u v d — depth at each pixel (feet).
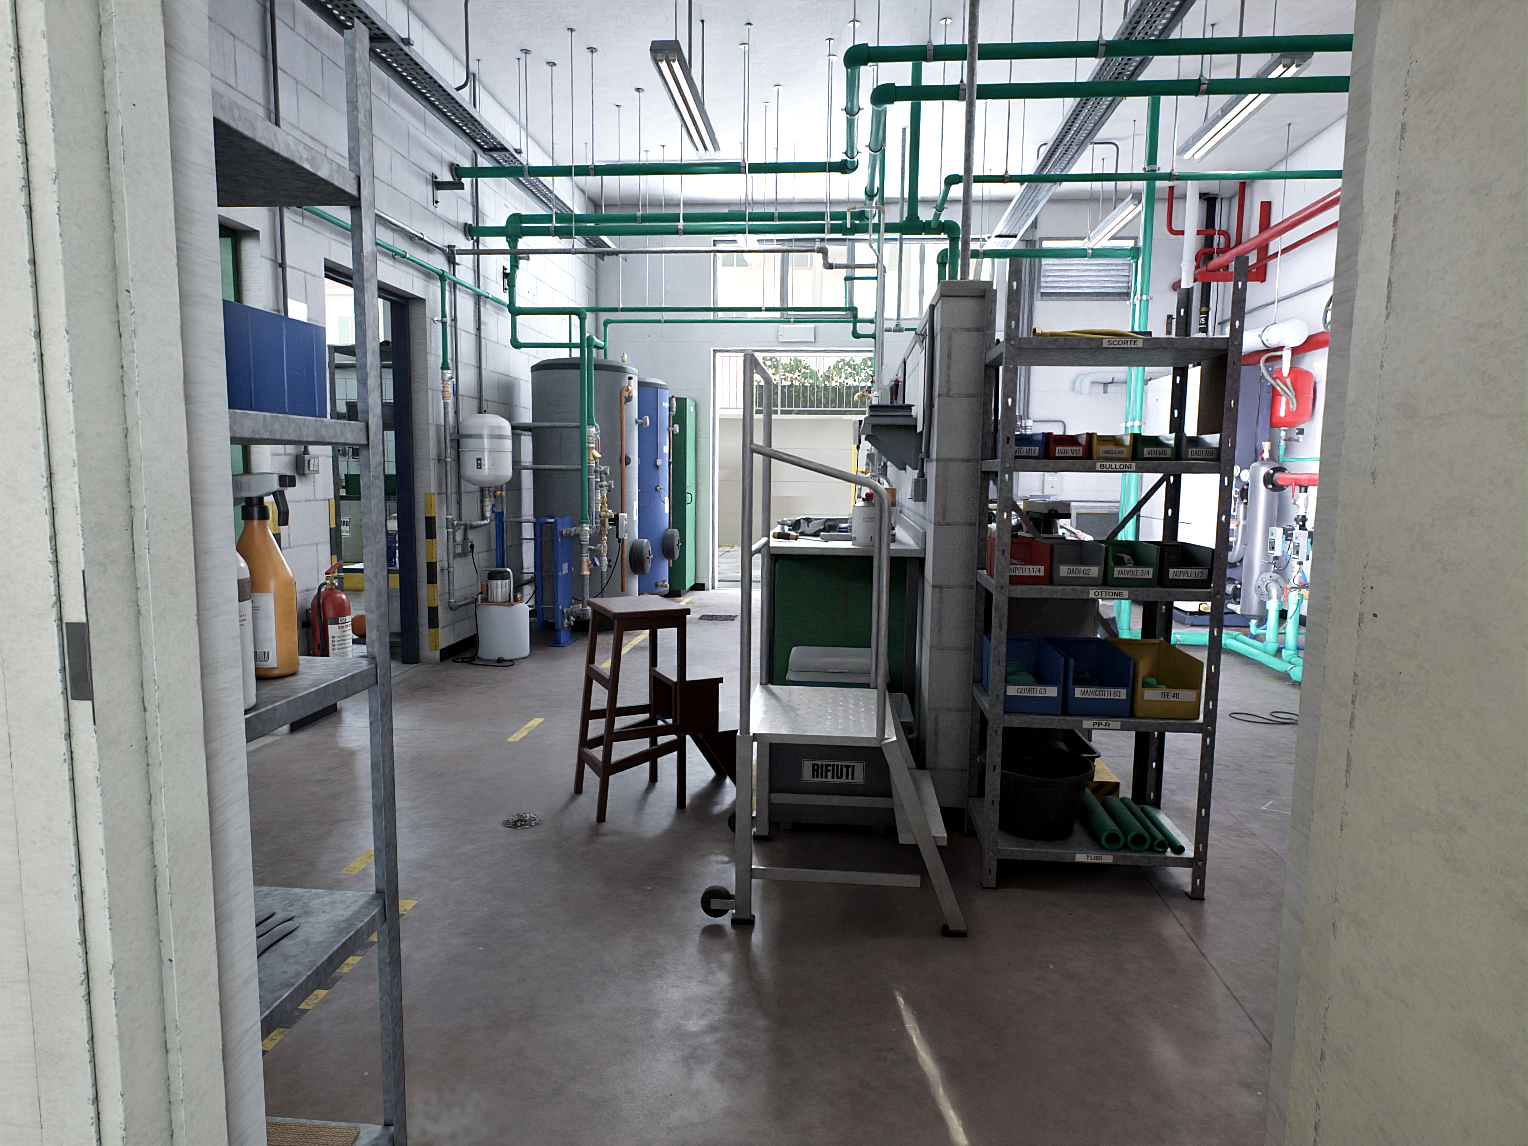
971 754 9.475
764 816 9.282
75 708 2.251
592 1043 5.977
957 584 9.365
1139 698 8.071
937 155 22.750
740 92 19.115
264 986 3.632
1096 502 27.158
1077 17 15.792
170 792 2.460
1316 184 21.085
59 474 2.187
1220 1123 5.315
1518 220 1.483
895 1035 6.105
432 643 17.342
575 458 20.223
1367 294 2.143
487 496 17.854
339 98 13.702
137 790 2.395
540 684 15.854
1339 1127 1.932
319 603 12.838
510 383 20.895
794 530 12.141
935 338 9.584
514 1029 6.115
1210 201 25.686
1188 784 11.155
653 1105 5.402
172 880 2.475
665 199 26.766
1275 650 18.413
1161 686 8.517
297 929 4.081
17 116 2.080
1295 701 15.373
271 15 11.973
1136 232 26.229
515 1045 5.946
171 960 2.487
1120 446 7.864
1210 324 24.618
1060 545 8.773
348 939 4.027
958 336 9.092
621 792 10.618
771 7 15.591
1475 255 1.579
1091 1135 5.205
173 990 2.497
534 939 7.284
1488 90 1.555
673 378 27.834
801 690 8.922
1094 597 7.918
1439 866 1.640
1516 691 1.468
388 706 4.313
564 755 11.956
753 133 21.431
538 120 20.805
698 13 15.829
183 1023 2.529
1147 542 8.700
